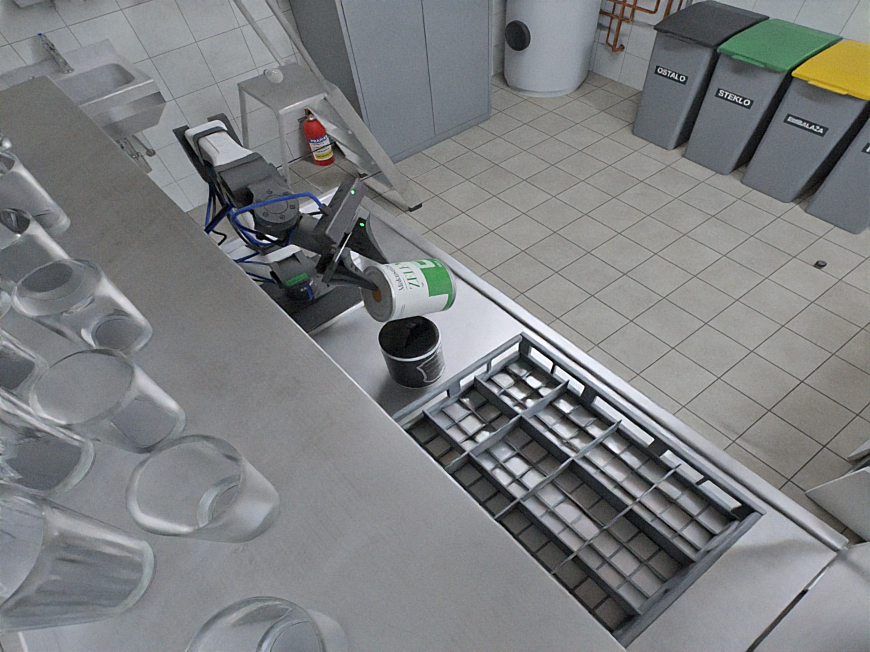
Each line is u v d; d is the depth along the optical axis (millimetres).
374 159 2240
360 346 1116
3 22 1790
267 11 2266
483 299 1170
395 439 412
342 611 341
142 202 610
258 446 416
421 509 378
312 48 2409
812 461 1741
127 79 2005
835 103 2034
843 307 2102
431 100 2674
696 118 2665
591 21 2803
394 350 932
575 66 2989
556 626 328
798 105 2138
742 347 2021
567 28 2767
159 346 482
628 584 812
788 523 849
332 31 2180
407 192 2495
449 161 2834
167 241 567
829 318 2075
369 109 2480
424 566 355
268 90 1943
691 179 2622
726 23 2281
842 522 1617
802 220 2405
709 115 2457
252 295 512
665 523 856
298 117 2725
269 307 501
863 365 1941
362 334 1134
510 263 2360
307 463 404
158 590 356
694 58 2326
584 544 788
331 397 438
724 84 2305
